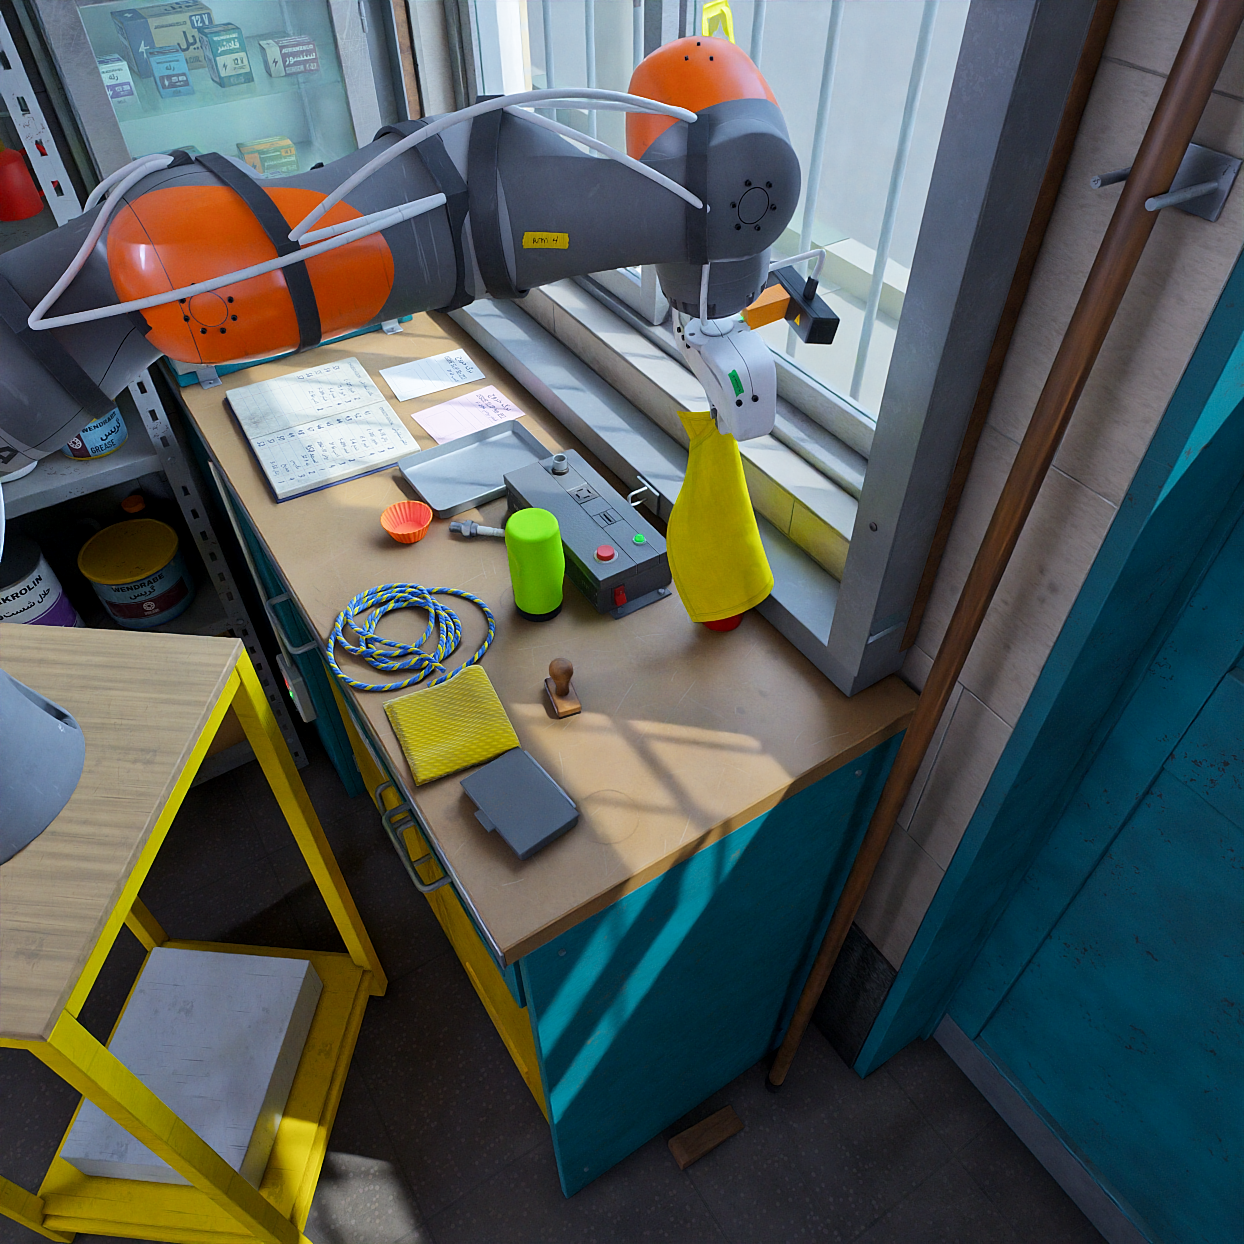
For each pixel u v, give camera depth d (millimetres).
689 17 1154
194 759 1033
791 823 1094
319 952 1731
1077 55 641
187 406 1514
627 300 1462
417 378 1568
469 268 717
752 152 703
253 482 1376
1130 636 943
